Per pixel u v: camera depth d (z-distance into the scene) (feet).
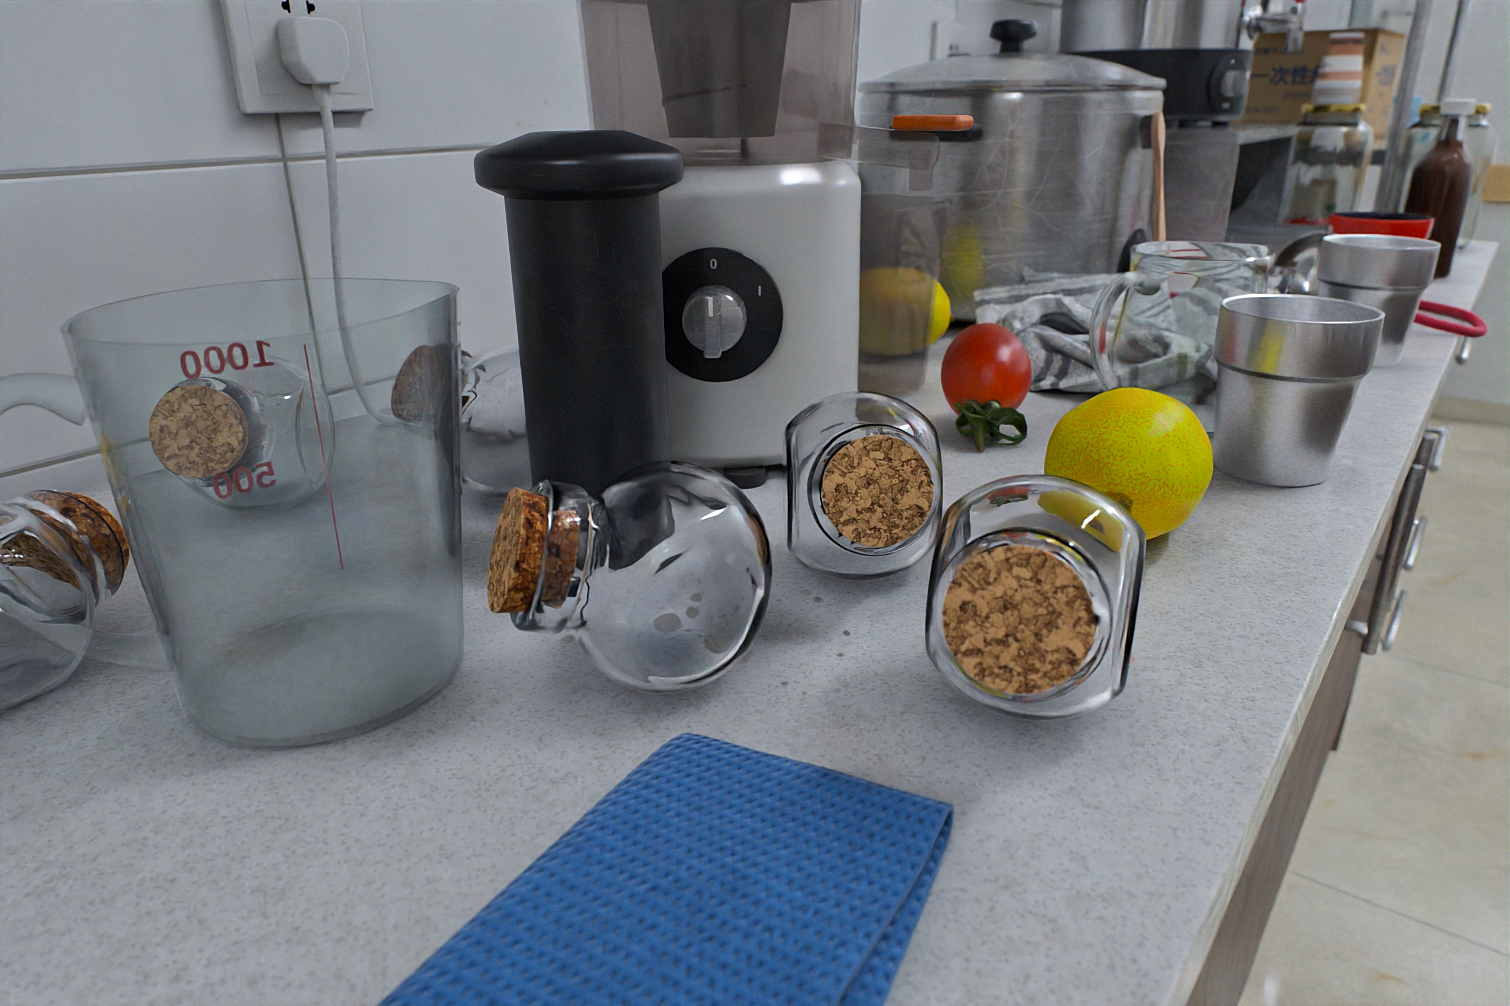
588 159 1.273
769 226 1.698
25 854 0.958
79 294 1.786
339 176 2.125
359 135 2.141
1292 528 1.643
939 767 1.070
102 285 1.812
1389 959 4.401
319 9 1.983
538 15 2.438
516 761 1.087
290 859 0.950
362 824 0.995
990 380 1.988
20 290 1.713
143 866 0.942
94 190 1.769
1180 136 3.898
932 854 0.912
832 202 1.756
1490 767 5.639
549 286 1.369
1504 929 4.548
